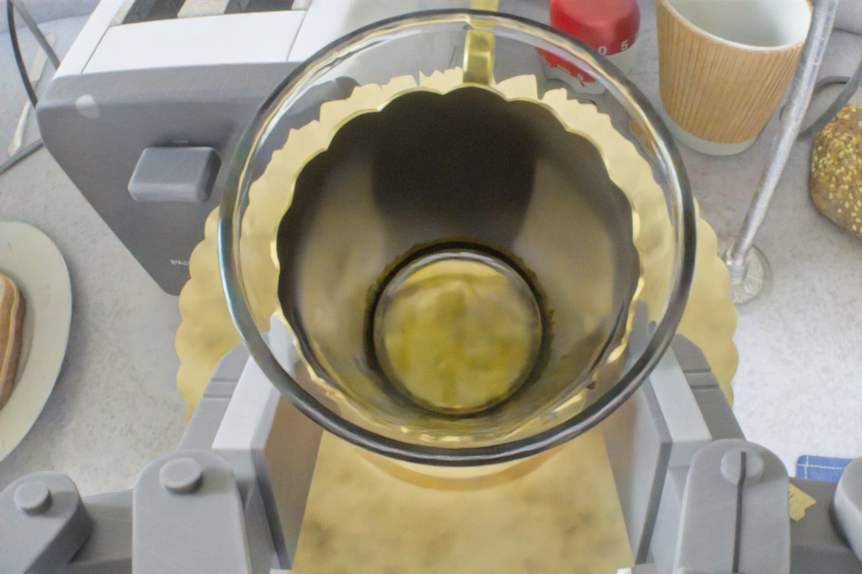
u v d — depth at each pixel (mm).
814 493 75
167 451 401
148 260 402
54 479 76
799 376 369
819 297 389
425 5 339
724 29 439
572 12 449
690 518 68
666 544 82
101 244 483
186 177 280
